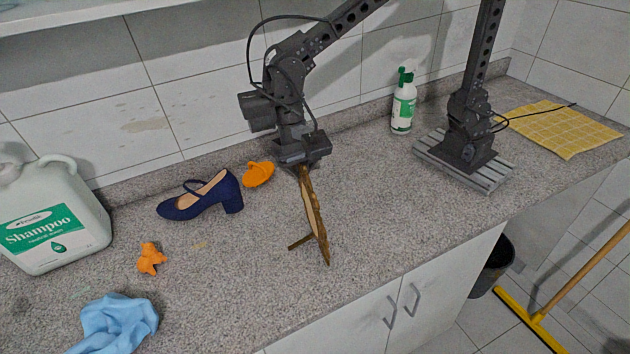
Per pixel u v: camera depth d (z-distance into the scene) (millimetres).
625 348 1296
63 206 686
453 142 879
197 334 632
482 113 783
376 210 839
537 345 1397
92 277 744
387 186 901
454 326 1477
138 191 907
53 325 665
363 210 842
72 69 692
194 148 932
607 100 1063
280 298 677
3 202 631
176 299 690
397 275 714
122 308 635
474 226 781
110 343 581
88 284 731
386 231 787
